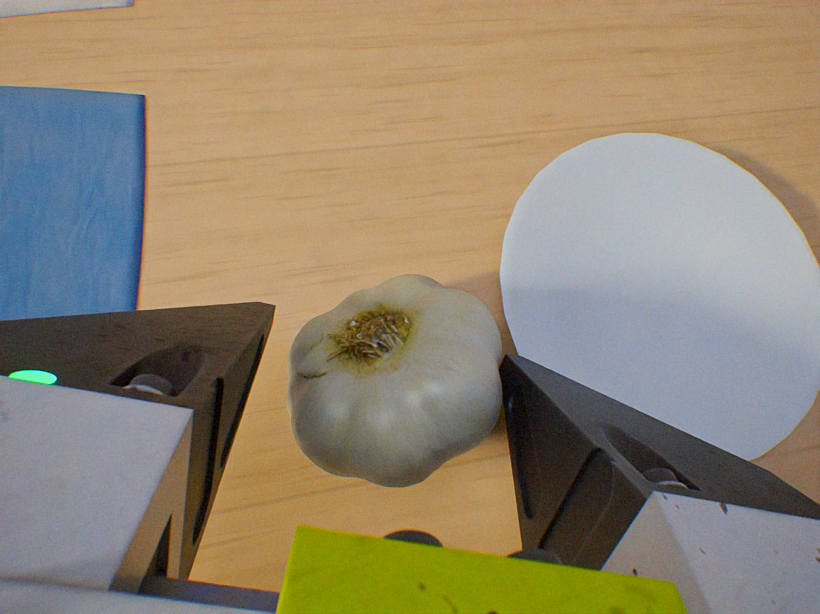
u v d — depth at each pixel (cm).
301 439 11.0
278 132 16.0
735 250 16.3
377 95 16.8
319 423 10.7
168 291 14.4
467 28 17.9
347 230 15.5
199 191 15.2
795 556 6.4
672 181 16.4
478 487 14.1
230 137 15.8
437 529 13.7
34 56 15.6
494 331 12.1
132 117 15.4
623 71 18.4
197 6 16.7
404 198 16.0
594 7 18.9
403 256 15.5
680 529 6.3
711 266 16.4
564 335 14.9
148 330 8.6
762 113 18.7
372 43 17.3
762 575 6.0
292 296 14.8
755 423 14.3
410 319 11.8
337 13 17.4
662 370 15.3
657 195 16.4
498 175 16.7
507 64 17.8
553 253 15.4
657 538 6.5
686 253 16.4
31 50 15.6
